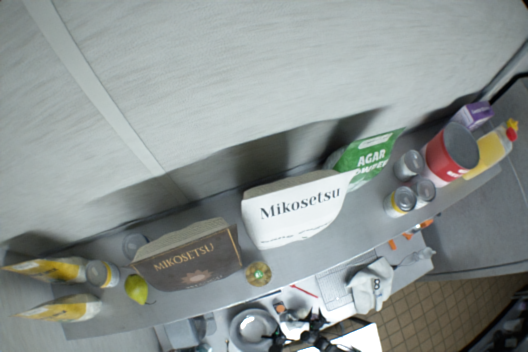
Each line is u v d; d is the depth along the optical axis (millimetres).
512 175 857
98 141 354
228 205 778
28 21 144
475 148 673
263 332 1414
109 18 194
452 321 2185
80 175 409
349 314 1453
